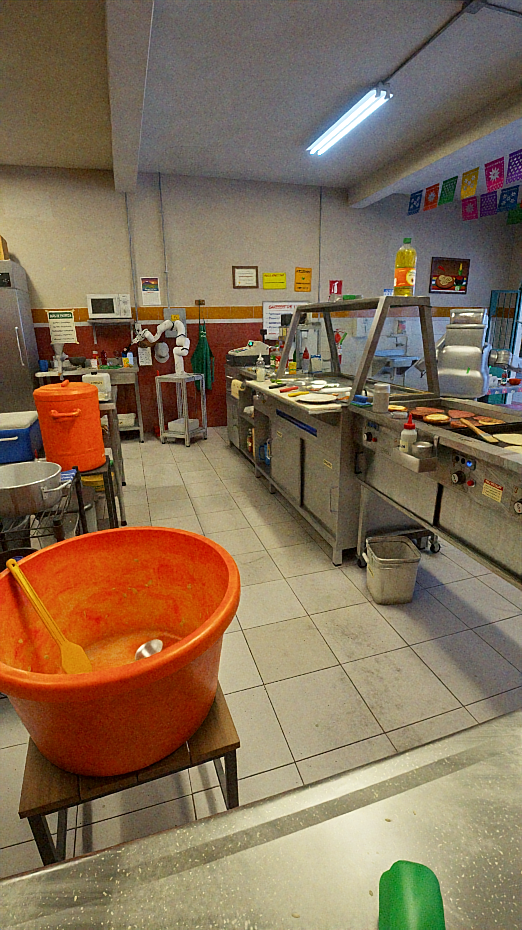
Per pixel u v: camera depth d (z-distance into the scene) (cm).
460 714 145.7
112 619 124.8
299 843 33.9
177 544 121.2
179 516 306.3
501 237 622.8
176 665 75.6
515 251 630.6
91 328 497.8
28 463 163.4
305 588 219.9
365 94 310.7
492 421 175.4
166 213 485.6
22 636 102.6
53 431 222.9
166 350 519.5
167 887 31.1
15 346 423.3
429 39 247.5
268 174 482.8
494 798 36.8
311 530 282.0
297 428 271.0
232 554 254.1
